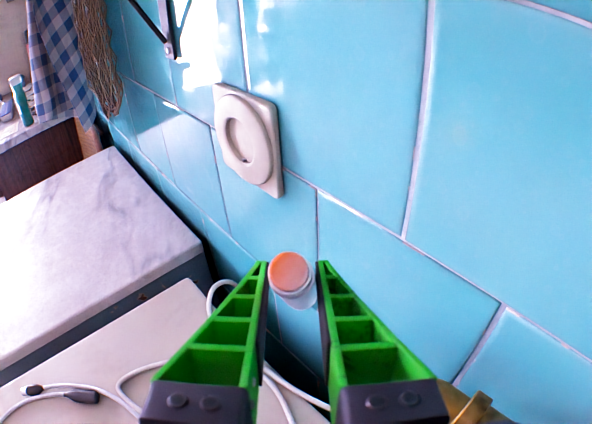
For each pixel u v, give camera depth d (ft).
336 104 0.726
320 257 1.043
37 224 1.866
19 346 1.220
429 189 0.643
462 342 0.739
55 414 1.006
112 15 1.544
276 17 0.729
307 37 0.694
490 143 0.506
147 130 1.808
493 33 0.419
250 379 0.270
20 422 0.944
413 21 0.508
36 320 1.338
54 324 1.331
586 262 0.440
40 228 1.837
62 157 3.504
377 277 0.881
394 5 0.517
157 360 1.234
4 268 1.581
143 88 1.590
